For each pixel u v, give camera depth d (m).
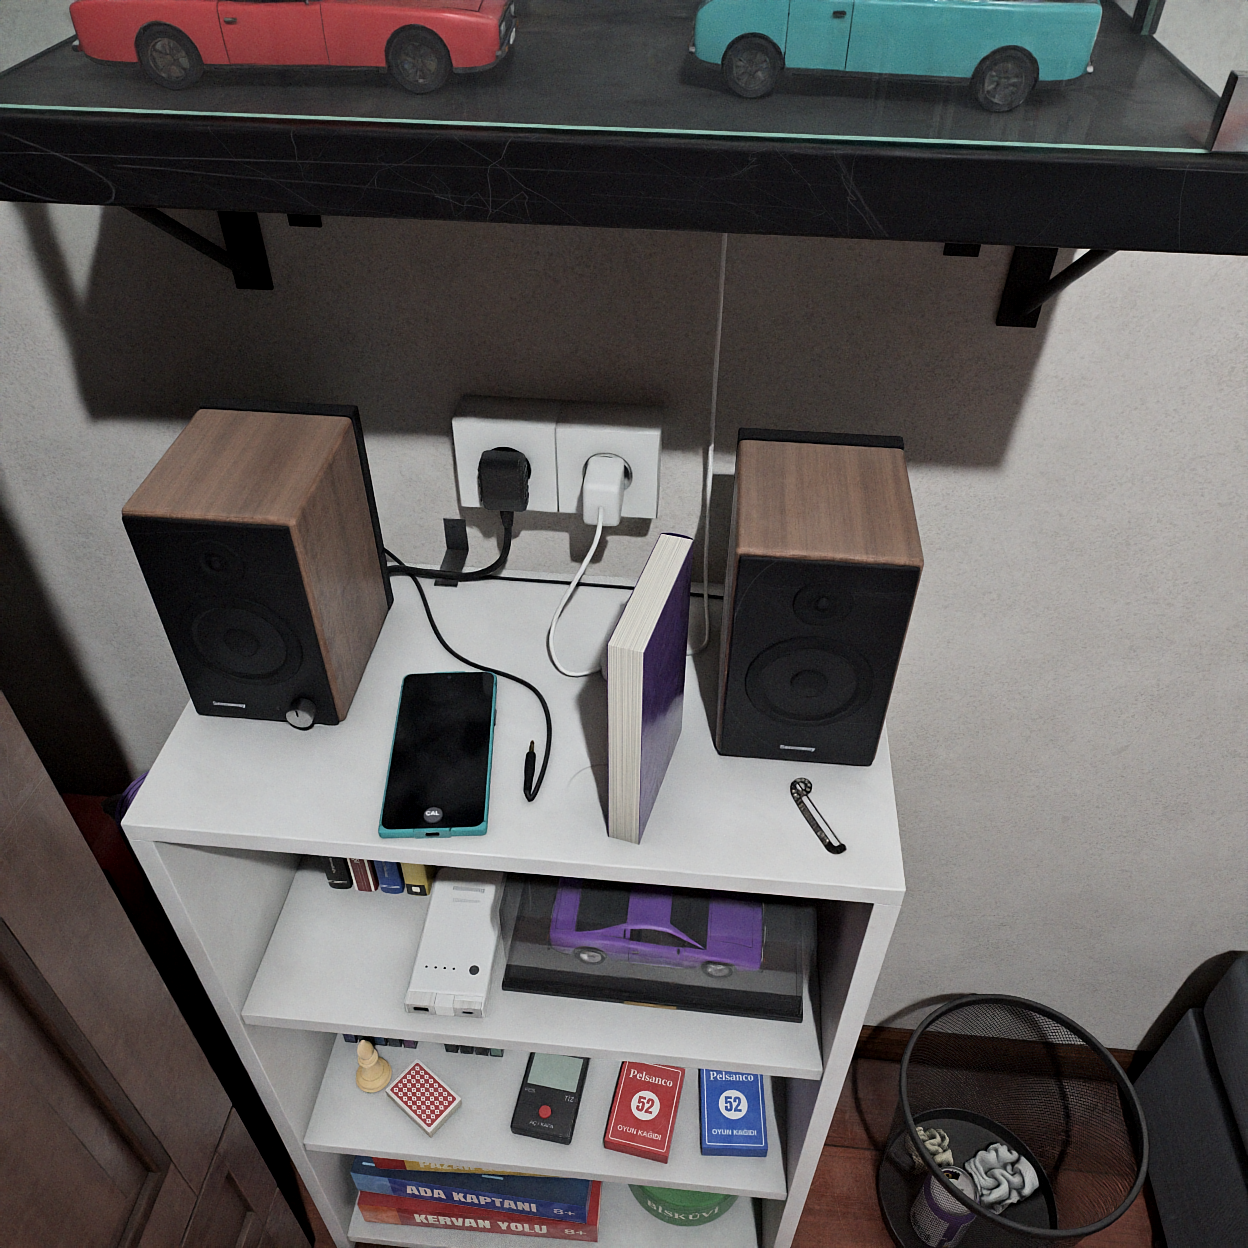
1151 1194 1.337
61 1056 0.692
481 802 0.718
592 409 0.815
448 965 0.912
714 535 0.903
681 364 0.798
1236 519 0.842
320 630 0.718
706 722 0.787
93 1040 0.716
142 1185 0.814
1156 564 0.879
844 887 0.683
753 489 0.683
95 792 1.243
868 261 0.732
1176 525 0.851
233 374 0.842
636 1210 1.273
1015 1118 1.407
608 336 0.789
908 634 0.956
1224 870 1.137
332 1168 1.177
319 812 0.722
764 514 0.663
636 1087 1.097
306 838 0.706
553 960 0.918
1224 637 0.924
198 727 0.780
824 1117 0.909
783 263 0.739
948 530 0.876
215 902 0.831
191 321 0.814
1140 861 1.141
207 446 0.717
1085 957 1.273
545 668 0.829
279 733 0.776
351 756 0.760
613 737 0.640
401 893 0.984
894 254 0.727
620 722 0.629
